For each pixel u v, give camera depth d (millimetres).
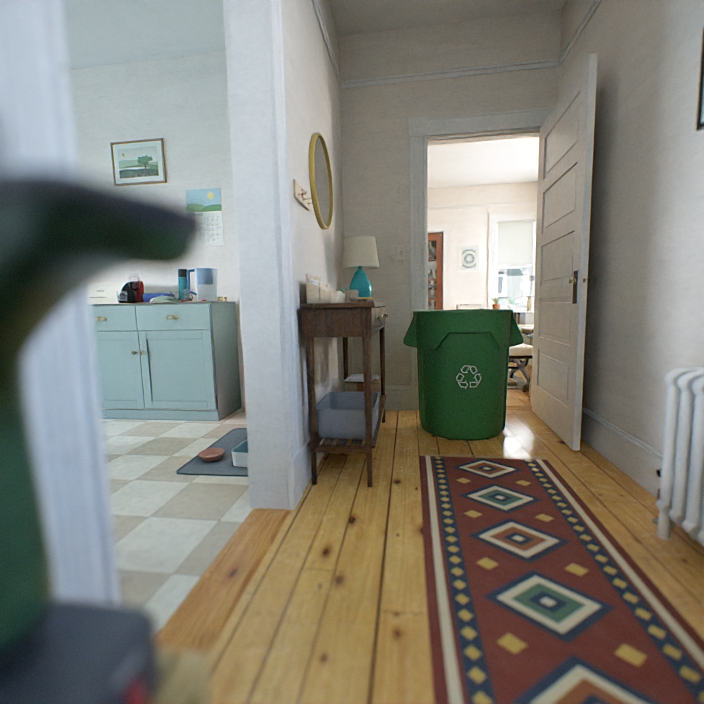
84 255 242
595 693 802
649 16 1645
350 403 2129
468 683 829
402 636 956
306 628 986
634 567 1176
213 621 1009
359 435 1791
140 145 3072
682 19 1449
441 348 2282
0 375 296
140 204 227
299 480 1625
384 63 2761
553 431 2435
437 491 1682
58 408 524
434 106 2748
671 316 1521
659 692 801
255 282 1469
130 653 345
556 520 1438
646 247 1678
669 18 1520
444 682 833
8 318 275
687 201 1430
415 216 2834
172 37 2757
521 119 2664
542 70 2628
